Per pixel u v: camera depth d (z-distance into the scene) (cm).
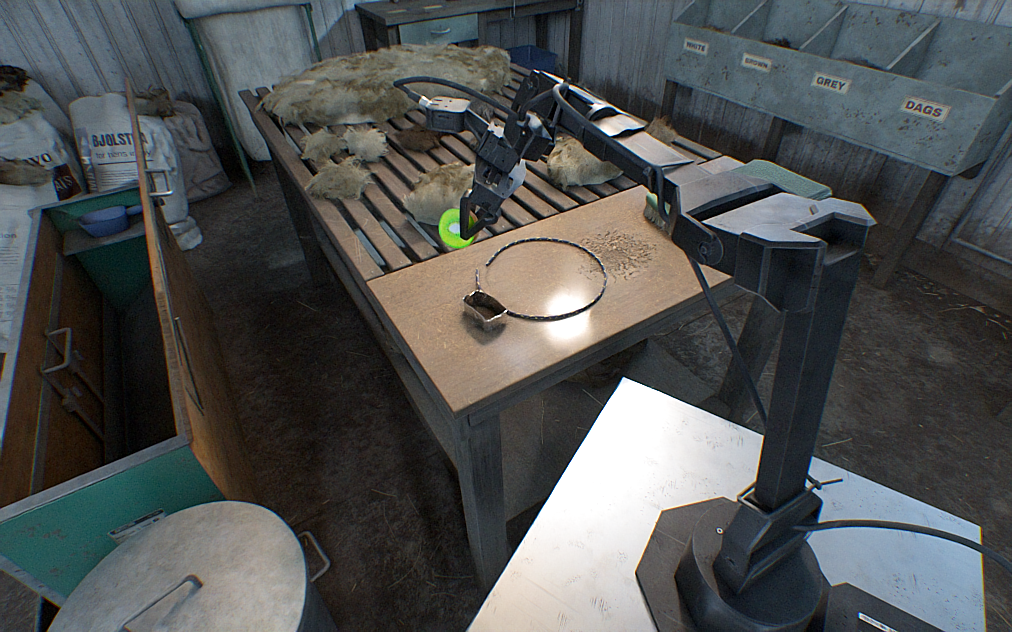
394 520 144.0
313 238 212.4
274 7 243.8
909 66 191.5
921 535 62.0
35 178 193.8
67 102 263.6
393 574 132.9
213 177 287.4
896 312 204.6
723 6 254.0
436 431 142.2
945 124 175.8
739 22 249.9
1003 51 174.6
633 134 49.0
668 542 61.2
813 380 38.9
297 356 194.2
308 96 146.4
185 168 271.7
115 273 186.0
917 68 195.6
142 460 90.7
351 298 188.2
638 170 45.9
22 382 110.3
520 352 78.5
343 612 126.4
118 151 224.6
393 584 131.0
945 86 173.0
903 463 153.6
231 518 91.4
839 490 66.7
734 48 231.3
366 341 199.5
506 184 64.8
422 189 105.1
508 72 177.2
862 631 49.7
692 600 54.4
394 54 166.7
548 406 147.9
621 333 82.1
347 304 217.0
